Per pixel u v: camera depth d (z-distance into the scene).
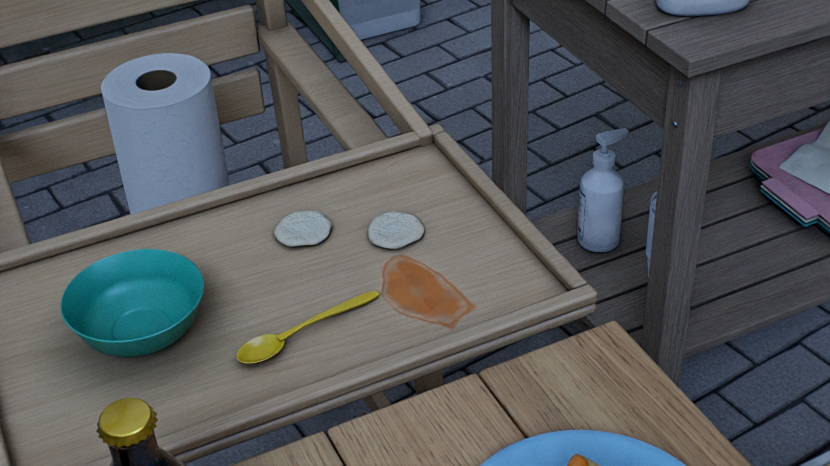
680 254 1.443
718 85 1.308
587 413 0.856
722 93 1.334
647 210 1.903
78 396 0.882
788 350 1.979
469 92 2.674
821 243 1.818
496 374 0.892
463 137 2.529
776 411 1.873
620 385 0.877
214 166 1.238
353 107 1.218
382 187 1.078
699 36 1.288
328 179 1.092
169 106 1.162
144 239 1.031
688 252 1.447
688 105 1.307
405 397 1.934
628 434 0.839
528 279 0.967
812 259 1.790
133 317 0.944
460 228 1.025
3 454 0.824
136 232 1.040
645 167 2.414
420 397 0.876
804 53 1.358
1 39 1.218
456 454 0.831
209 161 1.228
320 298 0.959
